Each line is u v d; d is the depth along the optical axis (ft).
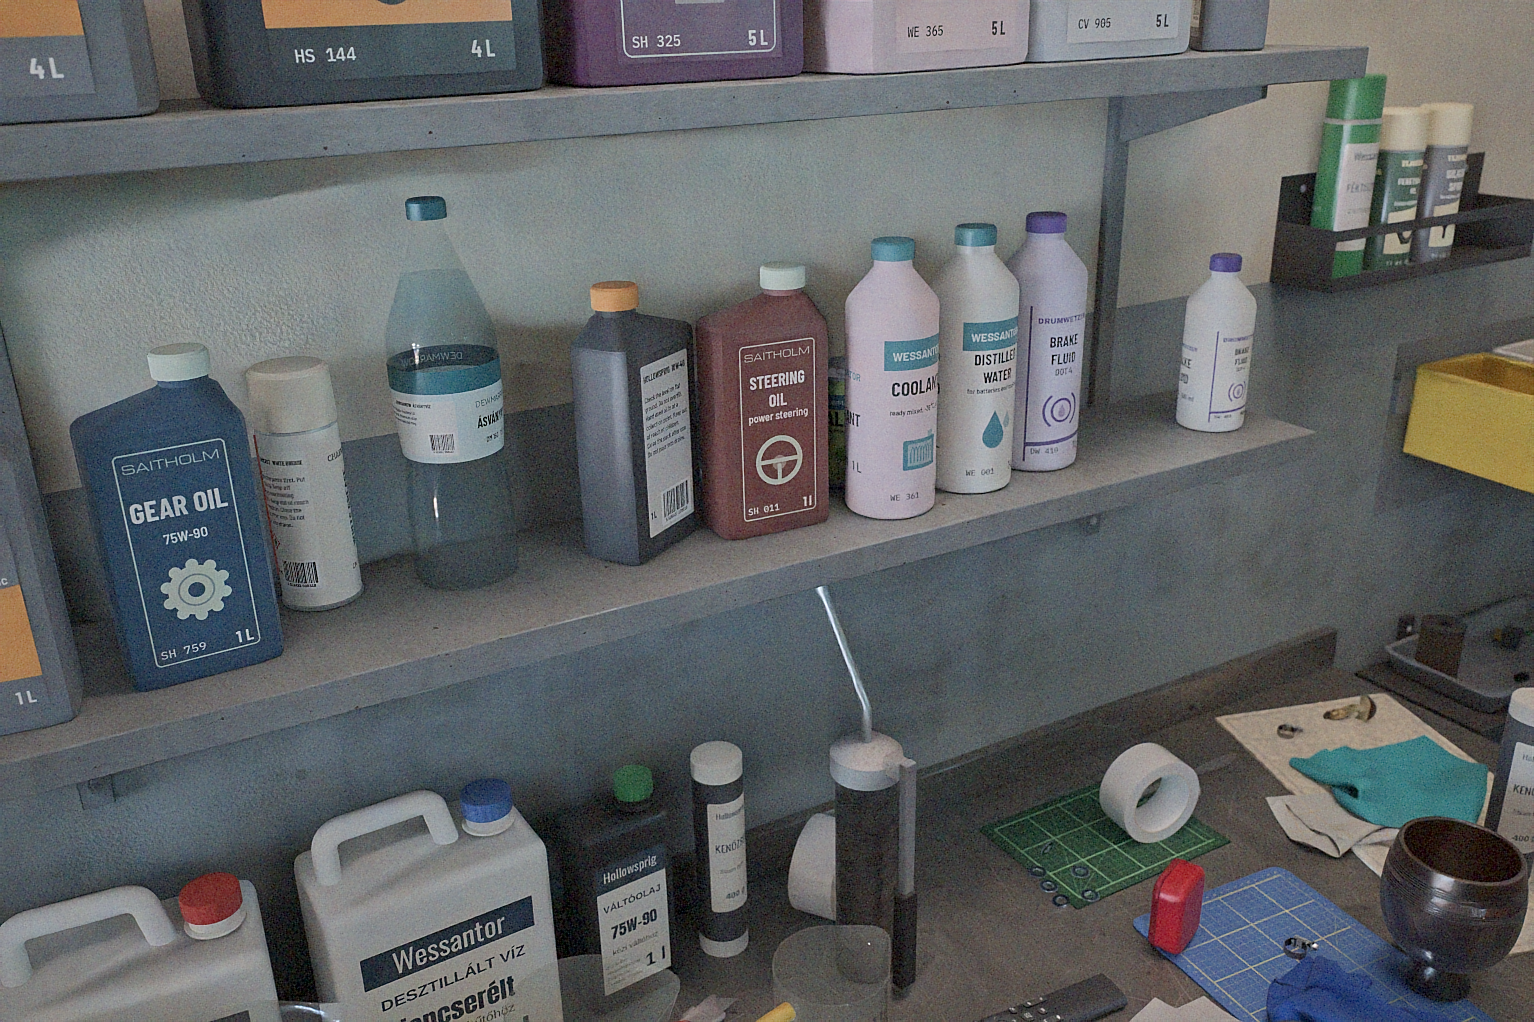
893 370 3.846
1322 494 6.047
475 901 3.771
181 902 3.462
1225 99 4.294
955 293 3.995
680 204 4.013
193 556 3.082
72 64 2.556
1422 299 5.963
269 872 4.030
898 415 3.897
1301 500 5.984
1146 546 5.558
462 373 3.397
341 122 2.783
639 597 3.557
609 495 3.694
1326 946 4.535
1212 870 4.955
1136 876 4.921
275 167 3.416
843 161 4.248
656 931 4.325
